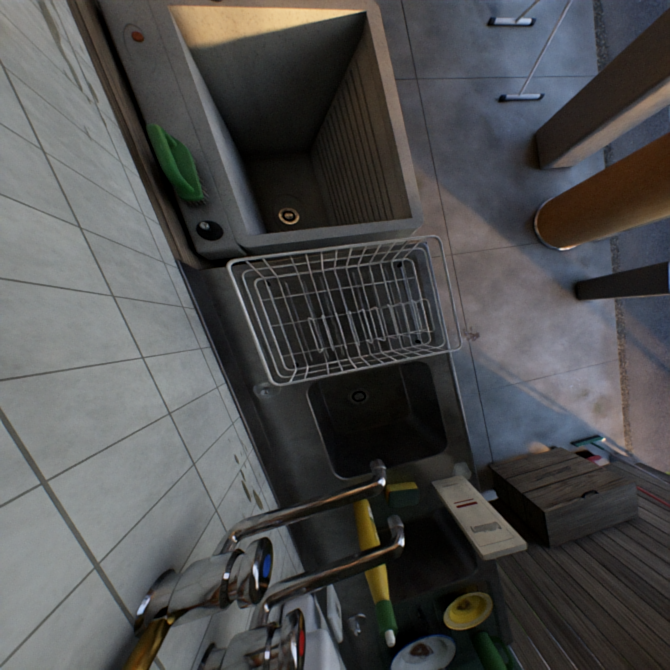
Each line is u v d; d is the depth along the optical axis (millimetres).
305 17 400
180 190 357
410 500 503
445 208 1337
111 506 160
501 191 1380
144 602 161
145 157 362
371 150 509
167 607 159
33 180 177
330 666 266
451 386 517
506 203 1396
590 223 1209
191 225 405
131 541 165
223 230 415
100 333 191
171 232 371
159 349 252
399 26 1167
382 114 457
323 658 268
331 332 461
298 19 401
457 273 1406
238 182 490
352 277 452
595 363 1686
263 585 170
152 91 370
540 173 1407
